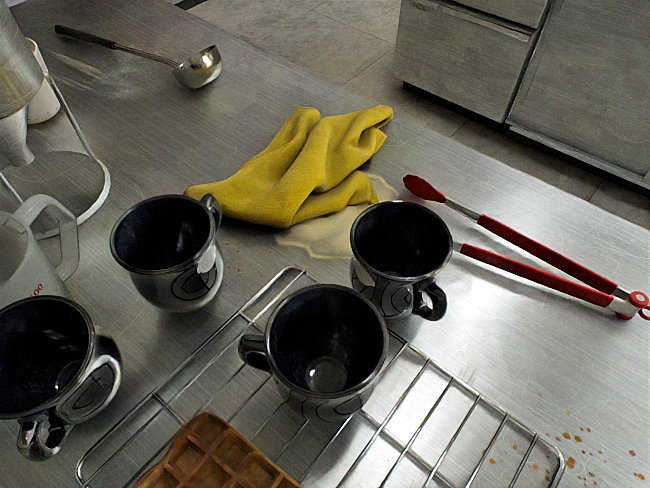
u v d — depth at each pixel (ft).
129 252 1.342
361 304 1.119
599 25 4.775
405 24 6.061
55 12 2.648
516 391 1.327
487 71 5.729
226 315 1.473
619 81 4.976
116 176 1.855
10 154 1.583
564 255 1.620
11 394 1.174
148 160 1.913
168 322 1.458
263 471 1.118
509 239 1.616
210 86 2.231
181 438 1.137
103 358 1.137
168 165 1.895
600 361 1.383
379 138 1.962
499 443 1.241
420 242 1.427
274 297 1.514
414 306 1.313
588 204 1.766
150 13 2.654
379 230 1.420
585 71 5.126
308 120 1.977
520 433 1.257
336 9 8.771
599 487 1.181
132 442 1.242
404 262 1.518
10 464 1.213
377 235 1.441
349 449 1.230
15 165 1.622
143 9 2.681
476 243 1.652
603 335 1.435
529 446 1.204
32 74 1.392
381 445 1.237
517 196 1.792
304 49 7.925
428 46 6.042
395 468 1.203
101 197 1.758
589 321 1.464
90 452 1.202
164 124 2.055
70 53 2.396
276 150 1.817
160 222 1.414
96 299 1.510
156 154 1.936
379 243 1.483
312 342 1.300
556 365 1.375
